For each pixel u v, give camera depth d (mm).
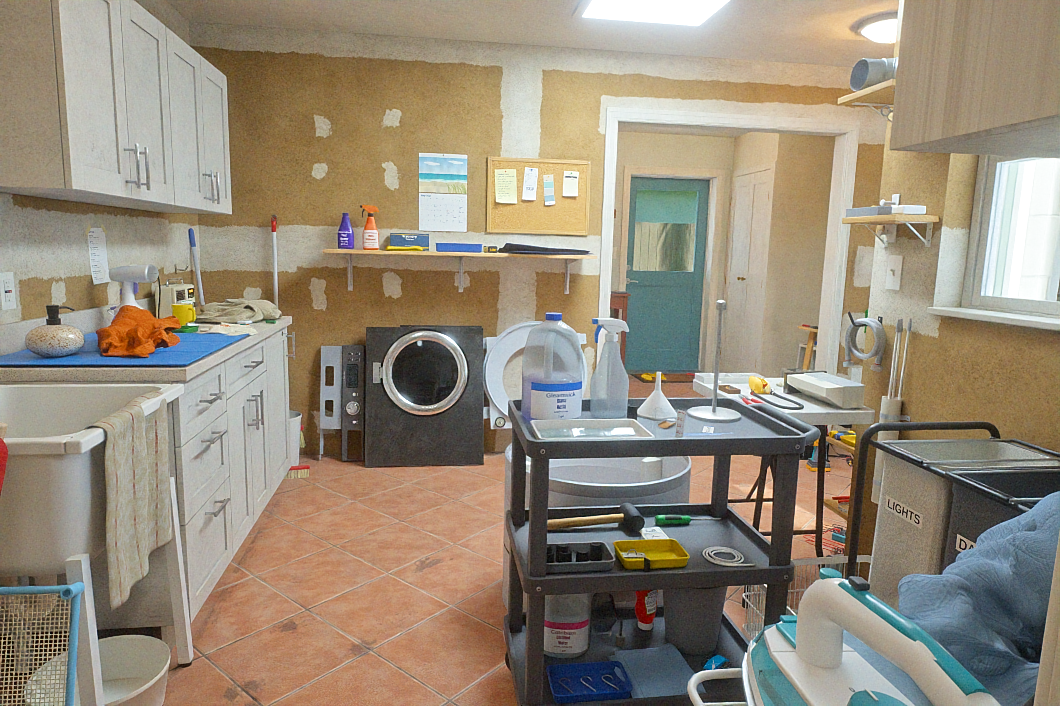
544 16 3403
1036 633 582
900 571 1662
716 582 1623
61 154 1814
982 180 2013
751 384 2576
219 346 2288
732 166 6840
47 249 2293
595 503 2087
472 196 3963
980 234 2031
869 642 442
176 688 1913
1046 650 232
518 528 1913
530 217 4020
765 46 3803
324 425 3934
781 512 1636
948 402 2019
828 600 484
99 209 2651
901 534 1663
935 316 2072
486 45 3848
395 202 3907
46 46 1770
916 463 1574
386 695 1905
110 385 1878
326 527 3024
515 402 1915
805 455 4194
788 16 3317
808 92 4155
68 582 1425
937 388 2063
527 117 3940
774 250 6091
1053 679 224
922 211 2061
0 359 1947
